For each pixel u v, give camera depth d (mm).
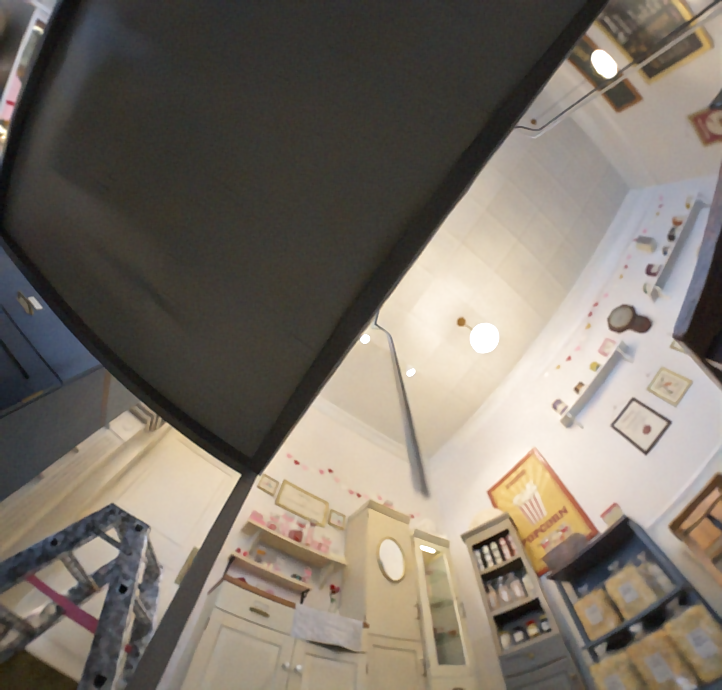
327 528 2039
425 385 3627
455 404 3707
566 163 2709
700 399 1165
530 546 1814
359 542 1830
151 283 457
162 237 431
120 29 270
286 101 363
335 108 369
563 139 2609
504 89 344
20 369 359
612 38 1215
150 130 364
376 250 440
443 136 380
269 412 531
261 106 364
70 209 400
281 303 467
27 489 707
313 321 476
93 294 463
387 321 3395
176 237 432
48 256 431
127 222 419
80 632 486
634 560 1008
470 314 3345
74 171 373
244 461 548
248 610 844
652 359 1740
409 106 366
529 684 749
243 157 393
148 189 402
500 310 3322
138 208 412
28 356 391
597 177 2725
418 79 348
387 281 421
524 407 3073
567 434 2265
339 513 2252
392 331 3427
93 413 617
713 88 884
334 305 467
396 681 837
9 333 371
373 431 3815
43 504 704
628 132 2053
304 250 441
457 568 2295
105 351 481
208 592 1009
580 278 3135
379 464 3370
